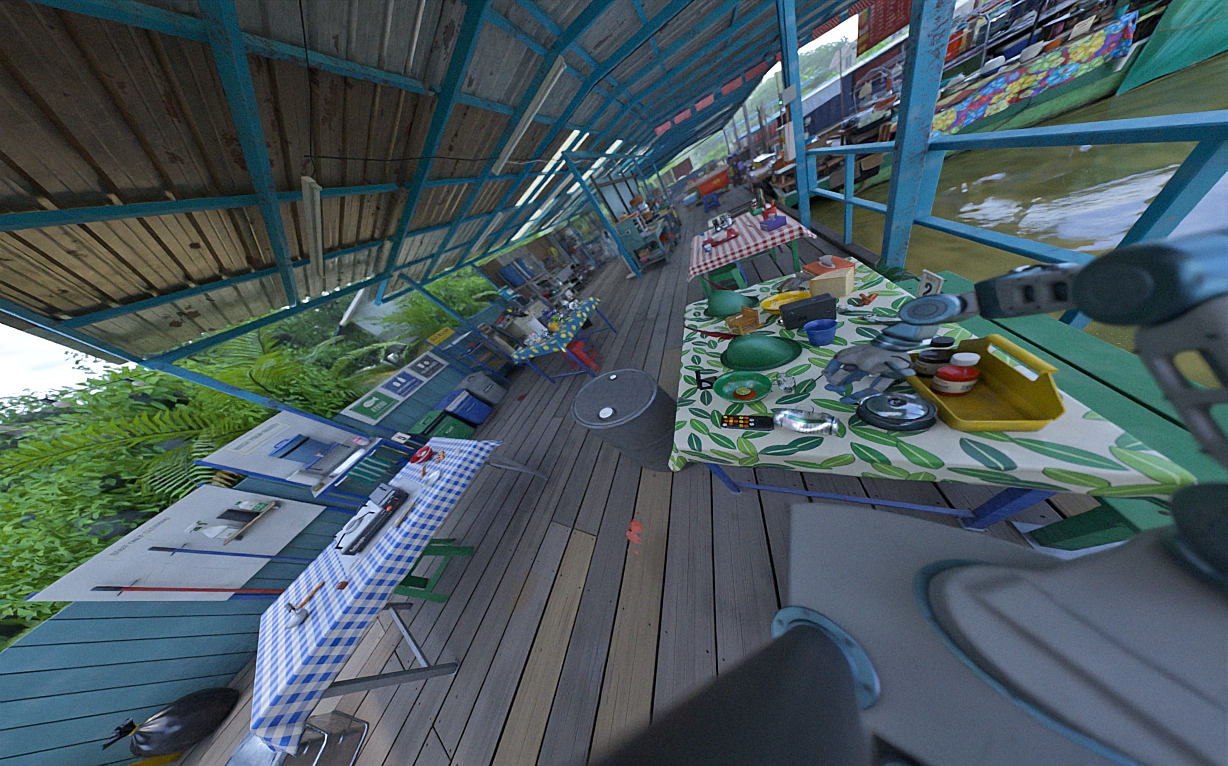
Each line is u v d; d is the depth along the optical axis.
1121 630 0.193
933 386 0.522
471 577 1.479
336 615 0.906
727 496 1.140
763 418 0.669
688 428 0.783
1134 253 0.196
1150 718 0.168
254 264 1.911
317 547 2.240
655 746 0.053
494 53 1.685
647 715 0.774
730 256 1.885
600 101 3.311
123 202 1.140
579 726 0.824
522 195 4.475
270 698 0.767
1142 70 2.523
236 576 1.859
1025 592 0.221
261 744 1.008
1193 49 2.380
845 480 0.979
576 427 2.128
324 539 2.283
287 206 1.669
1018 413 0.446
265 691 0.797
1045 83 2.665
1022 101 2.882
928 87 0.977
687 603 0.928
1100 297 0.220
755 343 0.797
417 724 1.046
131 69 0.852
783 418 0.612
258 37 0.958
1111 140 0.621
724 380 0.811
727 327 1.104
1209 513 0.176
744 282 2.411
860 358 0.493
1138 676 0.178
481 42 1.561
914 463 0.473
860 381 0.634
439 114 1.712
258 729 0.723
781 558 0.898
